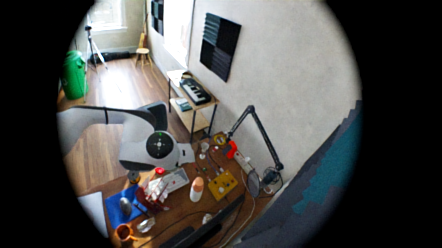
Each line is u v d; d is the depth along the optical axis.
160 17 2.771
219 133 1.359
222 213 0.472
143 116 0.411
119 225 0.611
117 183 0.841
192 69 2.255
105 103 2.343
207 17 1.627
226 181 0.966
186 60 2.309
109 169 1.571
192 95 1.676
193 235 0.406
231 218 0.841
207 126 2.078
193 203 0.866
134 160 0.357
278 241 0.189
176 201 0.853
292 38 0.955
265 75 1.223
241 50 1.371
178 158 0.460
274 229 0.245
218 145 1.250
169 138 0.367
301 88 0.995
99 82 2.737
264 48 1.164
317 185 0.252
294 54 0.975
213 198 0.914
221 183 0.948
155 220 0.749
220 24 1.455
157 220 0.751
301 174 0.530
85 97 2.335
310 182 0.312
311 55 0.880
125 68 3.341
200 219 0.805
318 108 0.925
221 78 1.659
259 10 1.101
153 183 0.879
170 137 0.372
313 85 0.919
